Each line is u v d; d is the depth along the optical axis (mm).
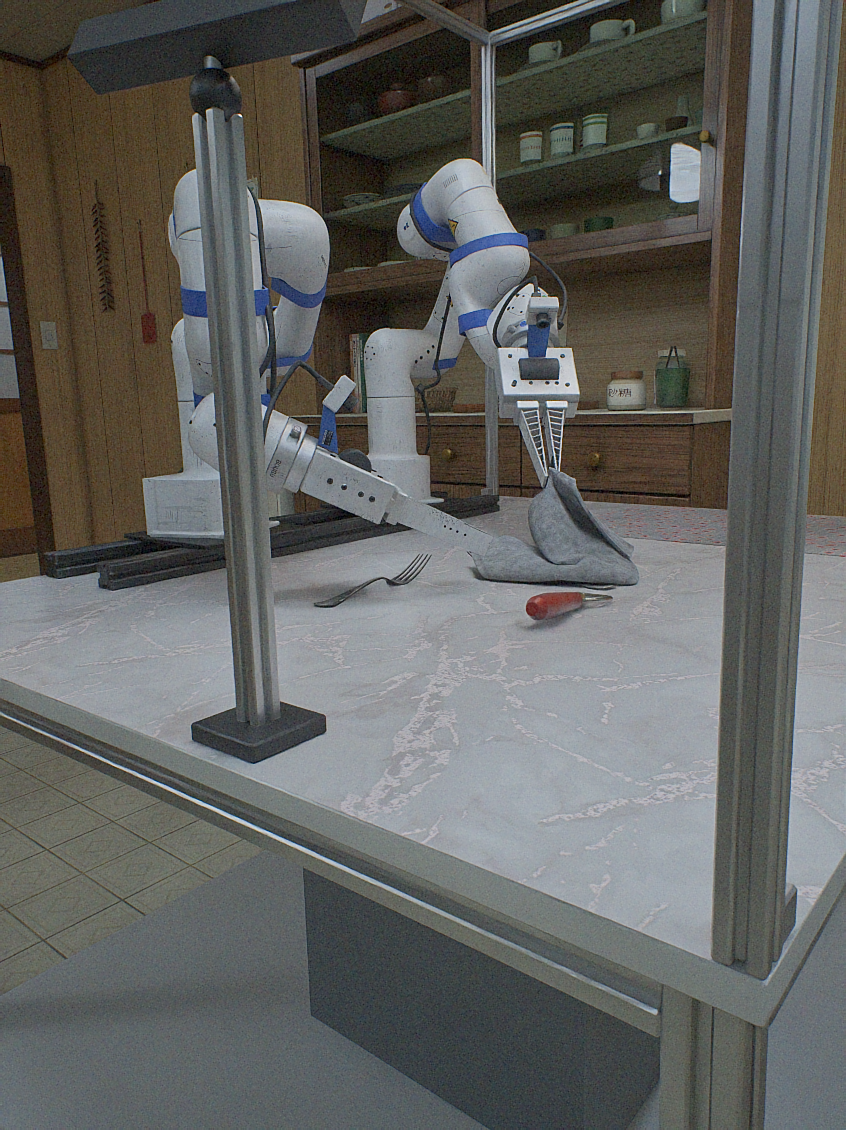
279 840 484
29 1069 915
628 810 424
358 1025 924
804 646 687
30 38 3663
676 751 492
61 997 1022
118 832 1871
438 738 519
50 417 4113
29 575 4777
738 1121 328
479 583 950
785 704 291
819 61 244
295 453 831
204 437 816
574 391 1068
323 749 507
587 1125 748
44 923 1553
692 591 886
